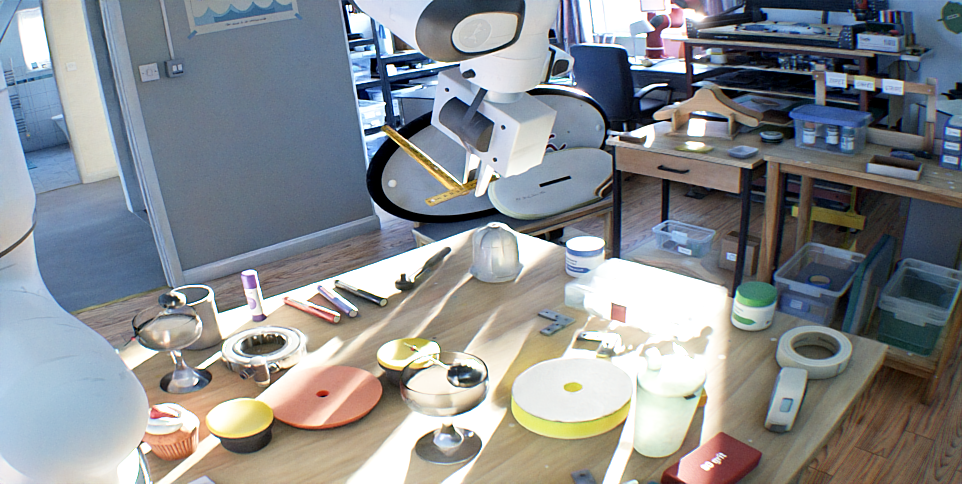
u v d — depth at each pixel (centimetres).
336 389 84.3
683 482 53.2
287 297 115.9
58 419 29.8
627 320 92.3
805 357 67.3
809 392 63.0
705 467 54.3
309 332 105.3
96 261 381.5
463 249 130.4
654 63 428.0
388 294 115.3
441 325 101.5
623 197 369.2
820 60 261.2
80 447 30.3
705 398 67.1
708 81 330.5
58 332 34.1
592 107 292.9
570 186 276.8
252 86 326.2
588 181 280.0
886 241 162.0
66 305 320.9
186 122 314.0
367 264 329.9
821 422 56.8
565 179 281.6
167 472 72.1
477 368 64.4
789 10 364.0
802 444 54.5
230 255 338.9
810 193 195.0
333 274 323.2
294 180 347.8
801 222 200.1
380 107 552.4
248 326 109.9
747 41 291.8
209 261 334.0
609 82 378.7
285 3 324.9
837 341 68.1
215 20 309.8
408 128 261.4
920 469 105.4
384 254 339.7
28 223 40.2
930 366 128.4
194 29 306.0
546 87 282.3
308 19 332.9
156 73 301.2
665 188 255.6
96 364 32.6
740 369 72.6
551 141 287.2
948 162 132.5
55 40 550.1
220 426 74.1
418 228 281.3
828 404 59.4
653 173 218.1
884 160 147.2
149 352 104.0
